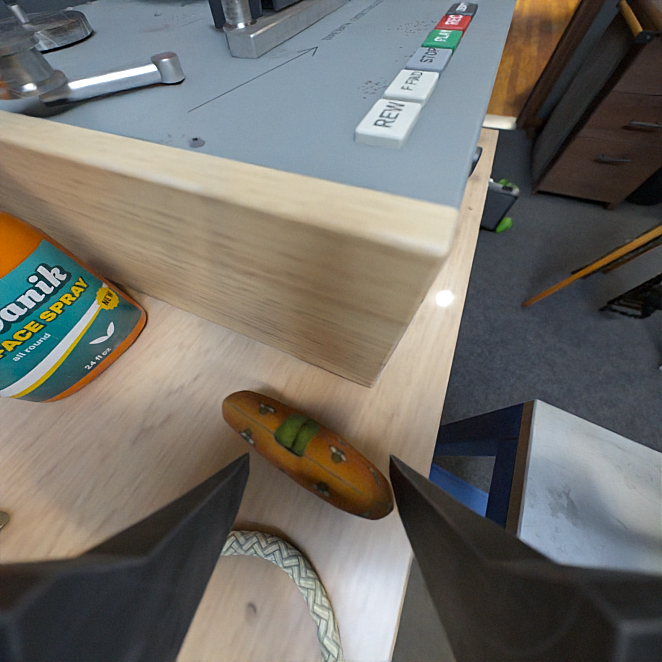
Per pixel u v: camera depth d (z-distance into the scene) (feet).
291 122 0.337
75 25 0.586
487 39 0.479
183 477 0.554
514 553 0.184
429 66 0.386
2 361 0.493
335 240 0.231
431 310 0.745
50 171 0.355
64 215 0.483
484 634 0.178
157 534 0.197
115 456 0.582
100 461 0.578
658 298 2.885
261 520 0.510
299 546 0.487
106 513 0.527
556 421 0.657
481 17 0.560
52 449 0.596
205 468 0.561
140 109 0.383
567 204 5.145
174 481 0.551
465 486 2.262
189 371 0.681
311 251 0.259
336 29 0.560
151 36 0.605
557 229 4.793
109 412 0.634
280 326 0.491
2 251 0.435
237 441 0.587
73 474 0.567
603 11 4.901
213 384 0.659
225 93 0.400
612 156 4.321
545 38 10.529
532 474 0.601
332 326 0.390
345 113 0.344
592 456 0.614
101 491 0.548
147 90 0.422
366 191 0.236
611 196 4.760
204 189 0.254
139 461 0.575
